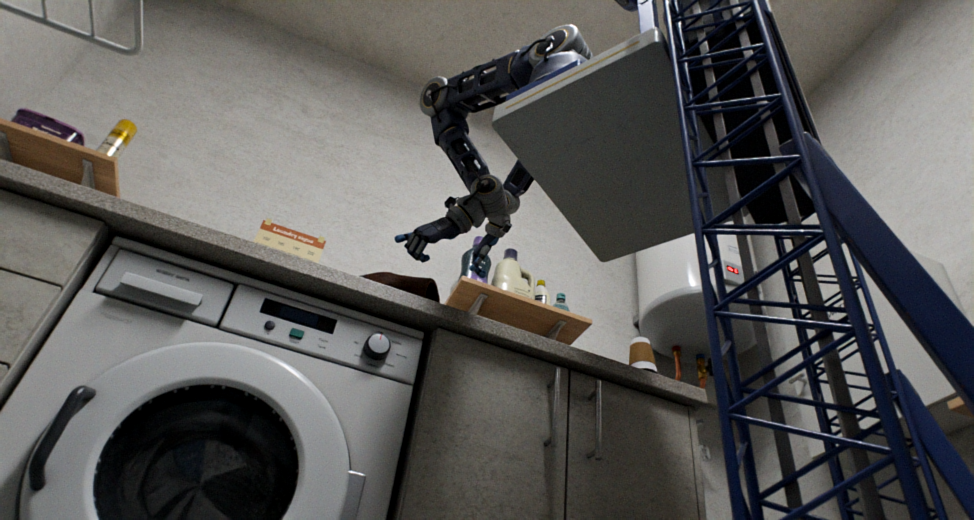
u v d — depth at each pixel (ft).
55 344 3.369
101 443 3.062
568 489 3.942
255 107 7.796
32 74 6.349
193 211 6.640
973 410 1.470
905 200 6.608
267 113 7.814
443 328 4.290
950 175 6.201
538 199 8.806
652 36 3.390
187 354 3.456
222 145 7.274
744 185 3.784
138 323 3.595
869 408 5.567
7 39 5.757
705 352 7.489
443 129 4.960
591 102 3.676
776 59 2.417
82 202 3.719
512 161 9.061
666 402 4.644
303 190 7.344
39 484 2.847
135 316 3.612
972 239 5.766
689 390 4.675
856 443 1.485
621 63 3.466
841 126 7.888
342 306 4.153
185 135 7.158
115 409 3.161
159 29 7.934
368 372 3.968
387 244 7.357
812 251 7.647
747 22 2.941
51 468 2.926
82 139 6.193
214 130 7.354
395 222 7.592
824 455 1.671
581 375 4.490
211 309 3.795
